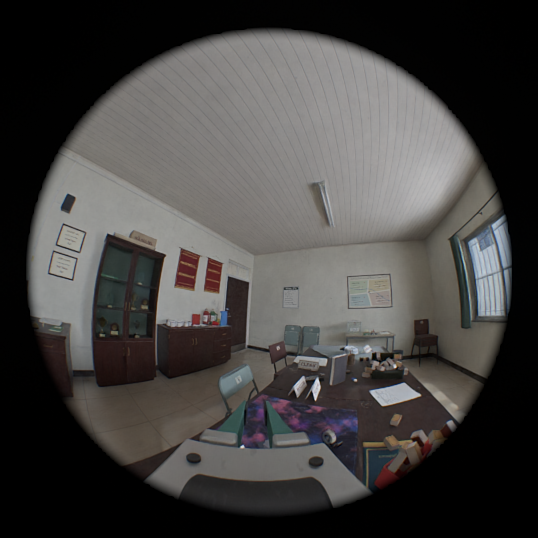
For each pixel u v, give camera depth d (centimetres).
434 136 66.9
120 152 108.7
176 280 258.2
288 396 76.4
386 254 328.4
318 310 381.7
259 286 477.0
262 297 463.8
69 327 77.9
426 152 90.9
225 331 303.2
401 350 251.5
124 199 163.6
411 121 67.5
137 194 182.4
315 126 110.3
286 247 437.5
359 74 46.7
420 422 27.8
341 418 50.0
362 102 72.0
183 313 266.5
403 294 289.9
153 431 71.0
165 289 236.9
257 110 97.8
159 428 78.0
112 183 139.6
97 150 87.3
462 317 128.4
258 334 442.0
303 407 63.8
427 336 205.8
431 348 221.4
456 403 55.4
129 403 92.2
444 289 202.8
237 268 446.5
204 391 171.1
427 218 204.6
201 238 318.3
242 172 181.7
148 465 14.4
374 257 342.4
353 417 48.7
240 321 426.5
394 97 53.6
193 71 50.2
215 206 257.9
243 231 353.8
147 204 202.4
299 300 410.9
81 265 111.2
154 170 157.3
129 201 172.0
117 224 158.8
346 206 233.9
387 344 276.8
